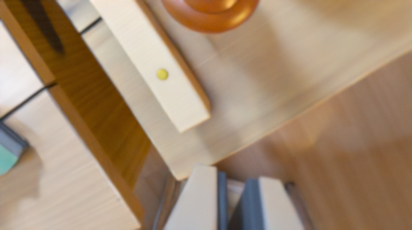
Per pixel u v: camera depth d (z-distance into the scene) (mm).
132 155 438
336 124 977
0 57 329
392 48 247
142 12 268
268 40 284
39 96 326
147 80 279
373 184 972
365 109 934
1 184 367
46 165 342
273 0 274
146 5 312
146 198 1261
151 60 274
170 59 269
